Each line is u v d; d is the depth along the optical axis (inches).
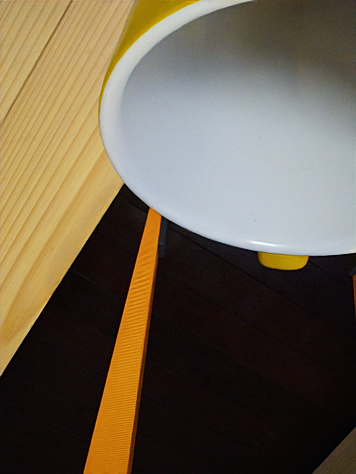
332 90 6.76
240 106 6.73
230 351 61.69
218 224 5.92
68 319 59.46
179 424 64.89
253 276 58.60
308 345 61.86
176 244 56.98
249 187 6.25
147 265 5.64
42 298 18.96
